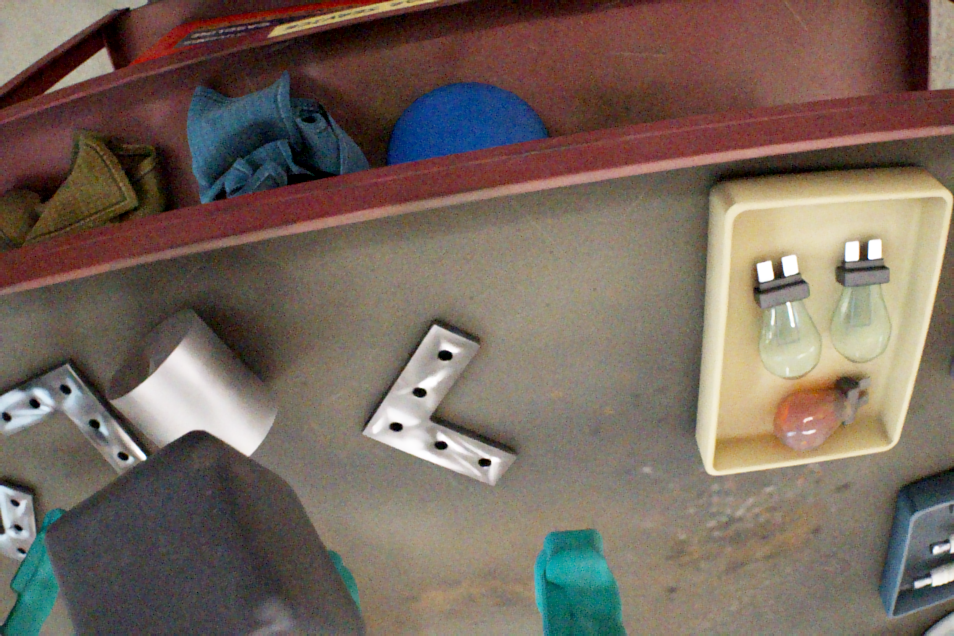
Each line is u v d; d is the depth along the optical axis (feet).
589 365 1.003
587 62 1.765
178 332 0.933
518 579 1.241
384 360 0.997
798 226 0.880
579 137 0.861
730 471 1.013
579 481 1.119
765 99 1.805
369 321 0.964
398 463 1.097
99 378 1.015
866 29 1.691
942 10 3.212
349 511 1.153
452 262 0.919
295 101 1.805
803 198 0.794
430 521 1.164
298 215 0.831
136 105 1.805
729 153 0.773
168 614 0.227
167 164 1.895
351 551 1.204
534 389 1.024
